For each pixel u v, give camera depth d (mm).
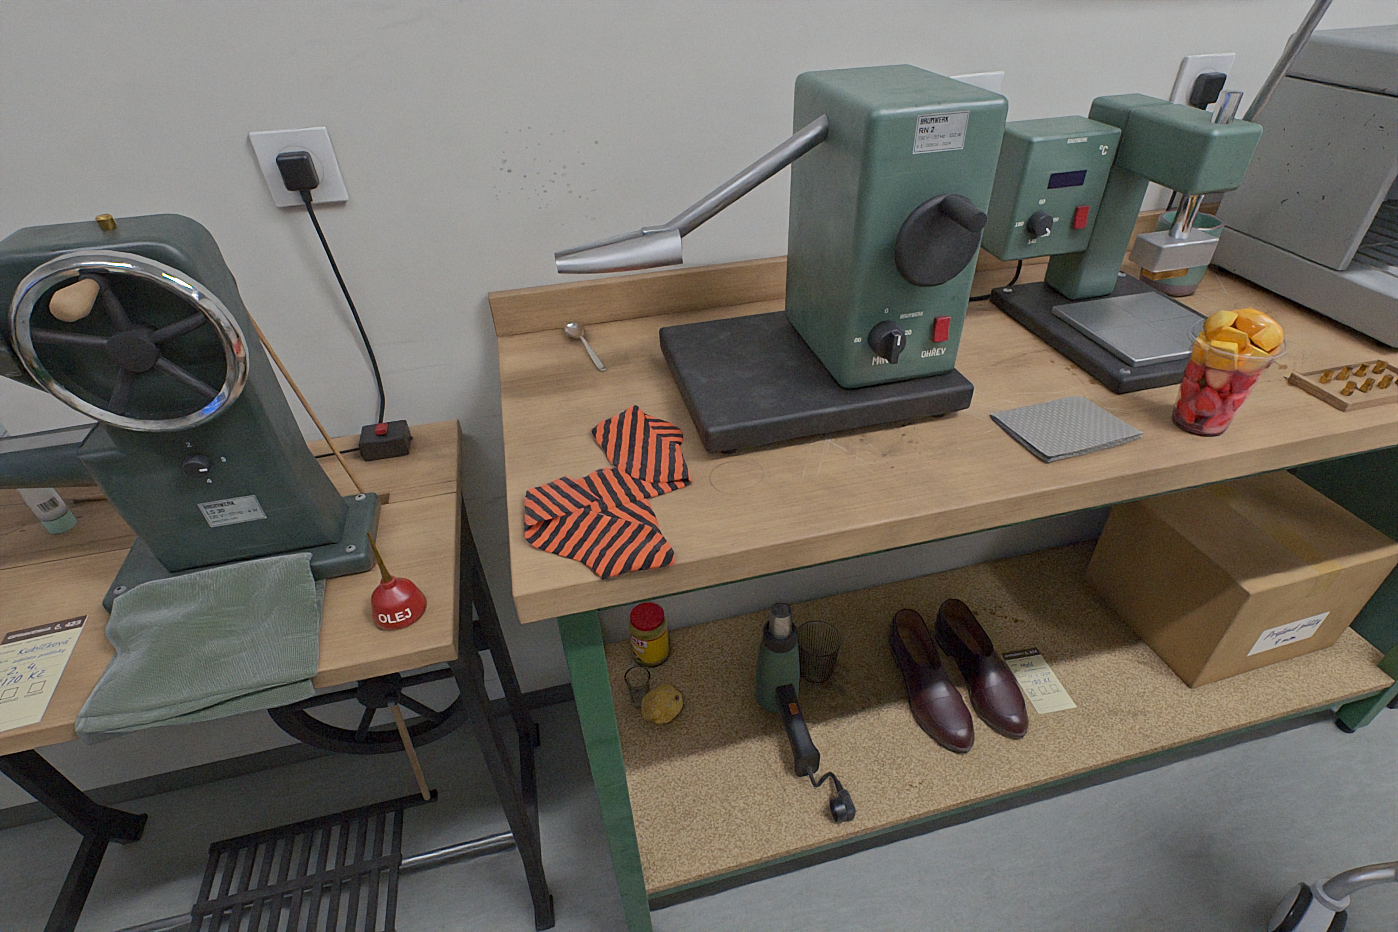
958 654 1386
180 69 784
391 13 800
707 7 871
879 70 759
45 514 880
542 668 1498
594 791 1414
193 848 1348
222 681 706
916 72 744
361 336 1002
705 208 727
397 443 995
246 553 802
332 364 1015
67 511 901
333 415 1060
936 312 760
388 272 961
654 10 860
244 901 1168
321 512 805
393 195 908
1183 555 1305
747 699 1359
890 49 951
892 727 1305
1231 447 773
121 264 582
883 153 646
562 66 870
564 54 864
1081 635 1456
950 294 752
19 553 873
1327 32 946
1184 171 804
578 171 945
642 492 734
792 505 718
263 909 1260
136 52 766
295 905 1163
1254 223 1051
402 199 913
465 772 1453
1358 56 888
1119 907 1226
